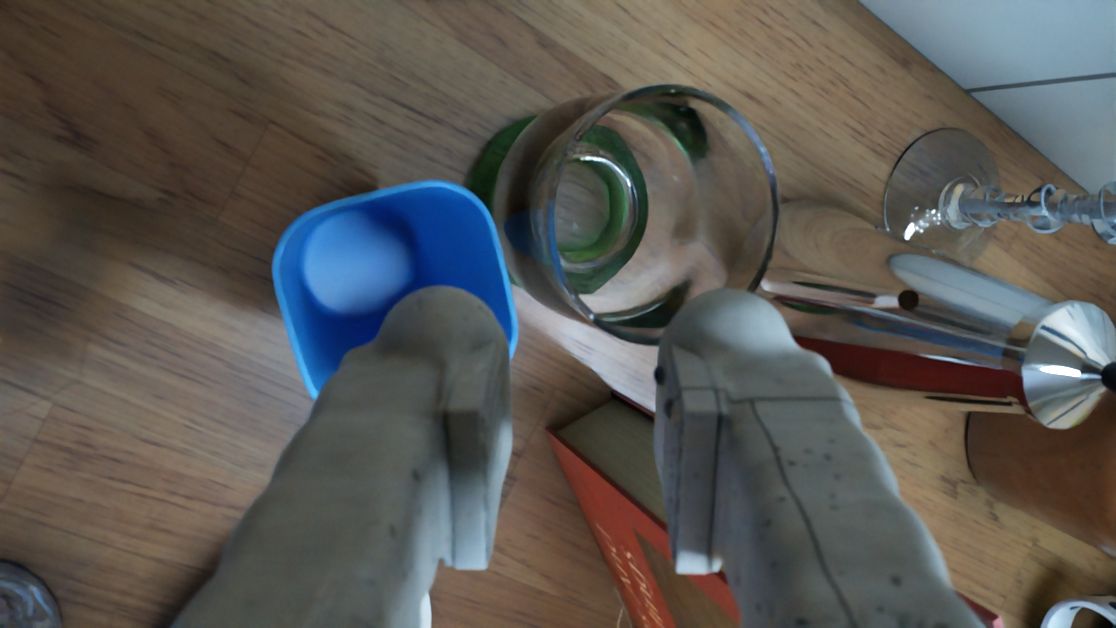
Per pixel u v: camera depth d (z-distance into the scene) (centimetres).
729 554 13.8
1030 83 38.9
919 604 10.0
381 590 10.8
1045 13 33.6
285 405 33.5
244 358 32.8
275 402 33.4
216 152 31.3
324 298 33.2
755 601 11.6
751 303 16.3
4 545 30.9
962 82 41.8
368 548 11.1
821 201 40.1
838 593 10.2
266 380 33.1
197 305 31.9
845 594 10.2
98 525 31.9
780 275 31.9
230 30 30.9
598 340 37.7
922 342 30.2
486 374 15.3
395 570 11.3
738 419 14.5
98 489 31.7
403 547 11.6
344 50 32.3
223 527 33.4
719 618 25.8
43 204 29.7
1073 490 39.6
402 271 34.0
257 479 33.6
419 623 12.8
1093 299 47.7
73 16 29.2
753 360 15.8
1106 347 26.7
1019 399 27.3
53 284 30.2
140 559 32.5
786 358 16.2
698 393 14.6
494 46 34.2
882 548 11.0
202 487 32.9
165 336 31.7
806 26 38.9
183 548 33.0
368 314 33.8
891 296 24.6
